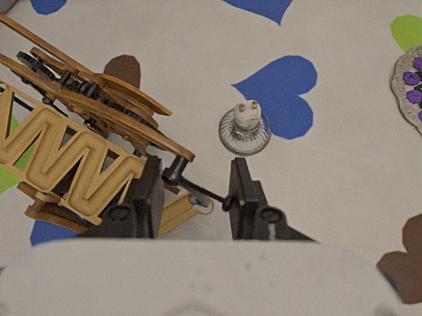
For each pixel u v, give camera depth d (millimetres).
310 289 59
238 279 61
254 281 60
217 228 234
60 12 322
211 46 288
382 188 232
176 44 293
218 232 233
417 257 213
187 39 293
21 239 245
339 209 230
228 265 64
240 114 212
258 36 287
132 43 298
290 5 296
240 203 111
